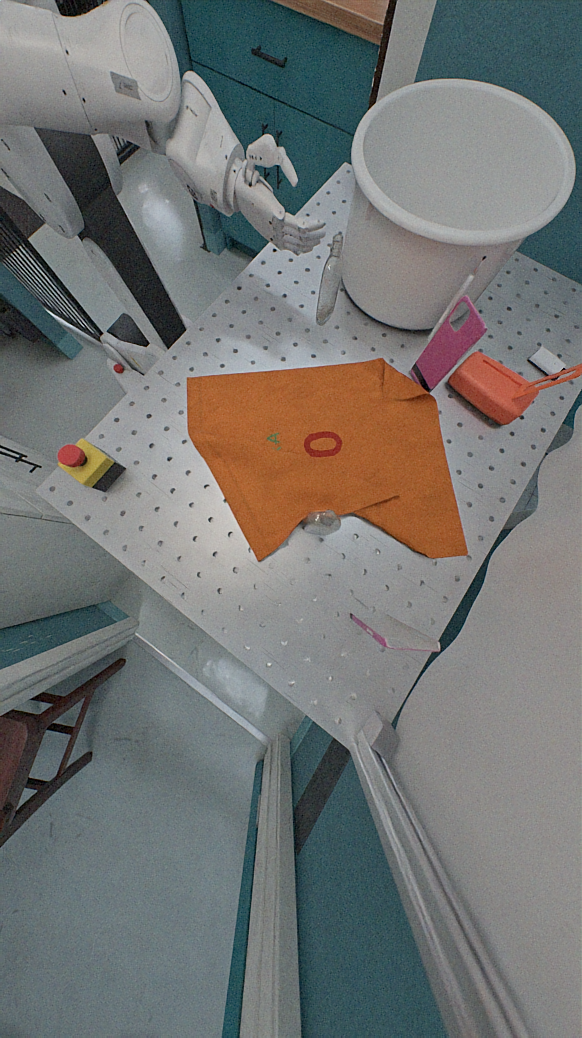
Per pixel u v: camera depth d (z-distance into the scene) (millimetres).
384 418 474
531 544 375
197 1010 926
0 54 279
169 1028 917
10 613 725
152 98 318
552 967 161
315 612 412
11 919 973
